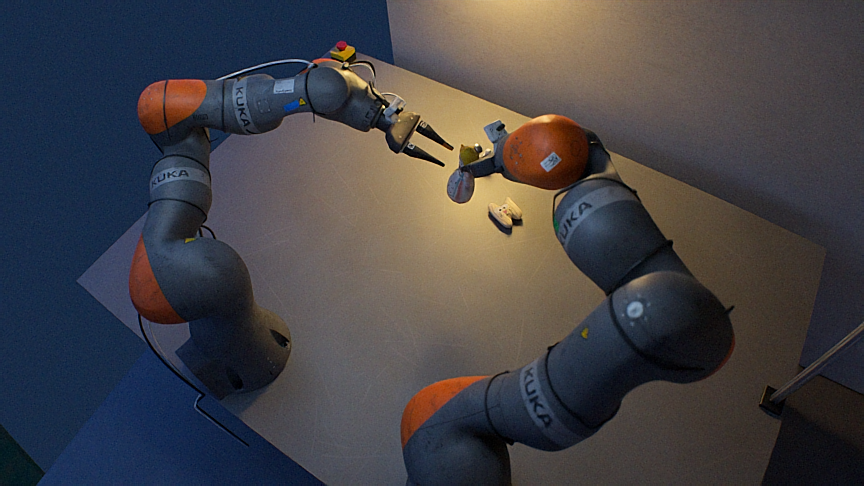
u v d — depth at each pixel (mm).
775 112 1458
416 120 1257
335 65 1177
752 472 1169
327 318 1452
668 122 1697
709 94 1540
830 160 1461
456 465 805
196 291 1038
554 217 835
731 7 1310
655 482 1176
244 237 1616
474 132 1821
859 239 1589
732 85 1476
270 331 1335
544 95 1893
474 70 1976
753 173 1654
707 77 1503
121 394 2273
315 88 1140
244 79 1200
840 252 1670
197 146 1244
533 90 1902
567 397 703
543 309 1441
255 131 1236
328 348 1403
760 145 1566
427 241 1579
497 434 789
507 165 986
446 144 1272
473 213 1629
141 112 1161
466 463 807
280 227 1631
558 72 1785
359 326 1435
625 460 1209
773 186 1645
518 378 780
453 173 1314
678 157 1778
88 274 1563
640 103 1702
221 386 1306
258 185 1730
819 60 1273
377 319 1445
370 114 1204
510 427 764
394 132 1226
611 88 1719
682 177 1831
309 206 1671
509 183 1689
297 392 1338
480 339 1401
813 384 2158
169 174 1127
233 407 1320
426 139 1811
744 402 1266
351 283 1511
